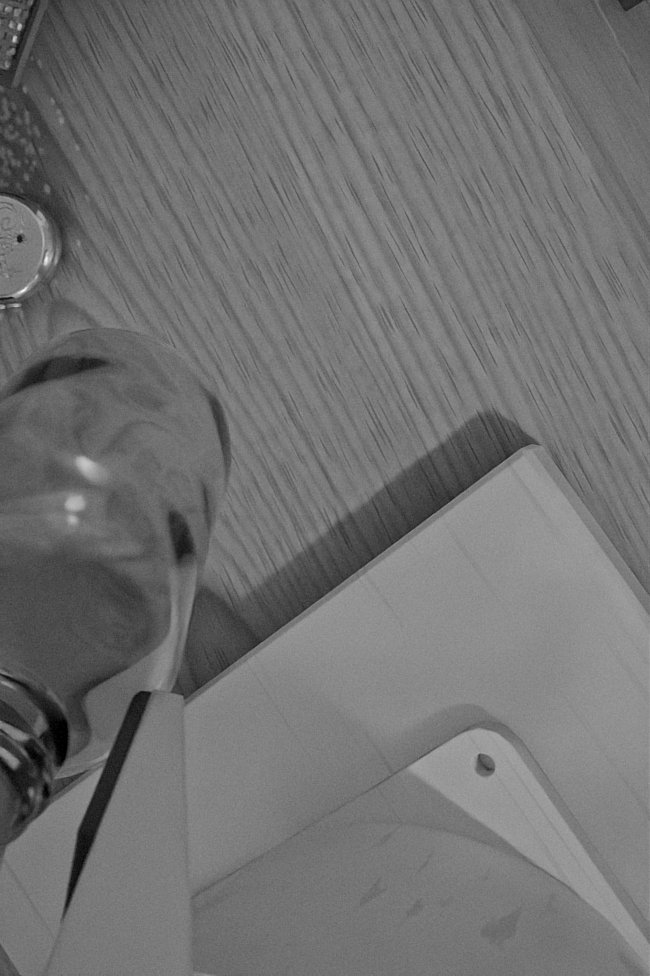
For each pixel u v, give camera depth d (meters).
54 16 0.293
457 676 0.258
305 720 0.276
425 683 0.262
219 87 0.276
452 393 0.262
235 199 0.278
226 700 0.285
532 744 0.253
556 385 0.252
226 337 0.284
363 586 0.265
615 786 0.246
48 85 0.297
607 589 0.242
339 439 0.275
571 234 0.246
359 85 0.261
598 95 0.351
